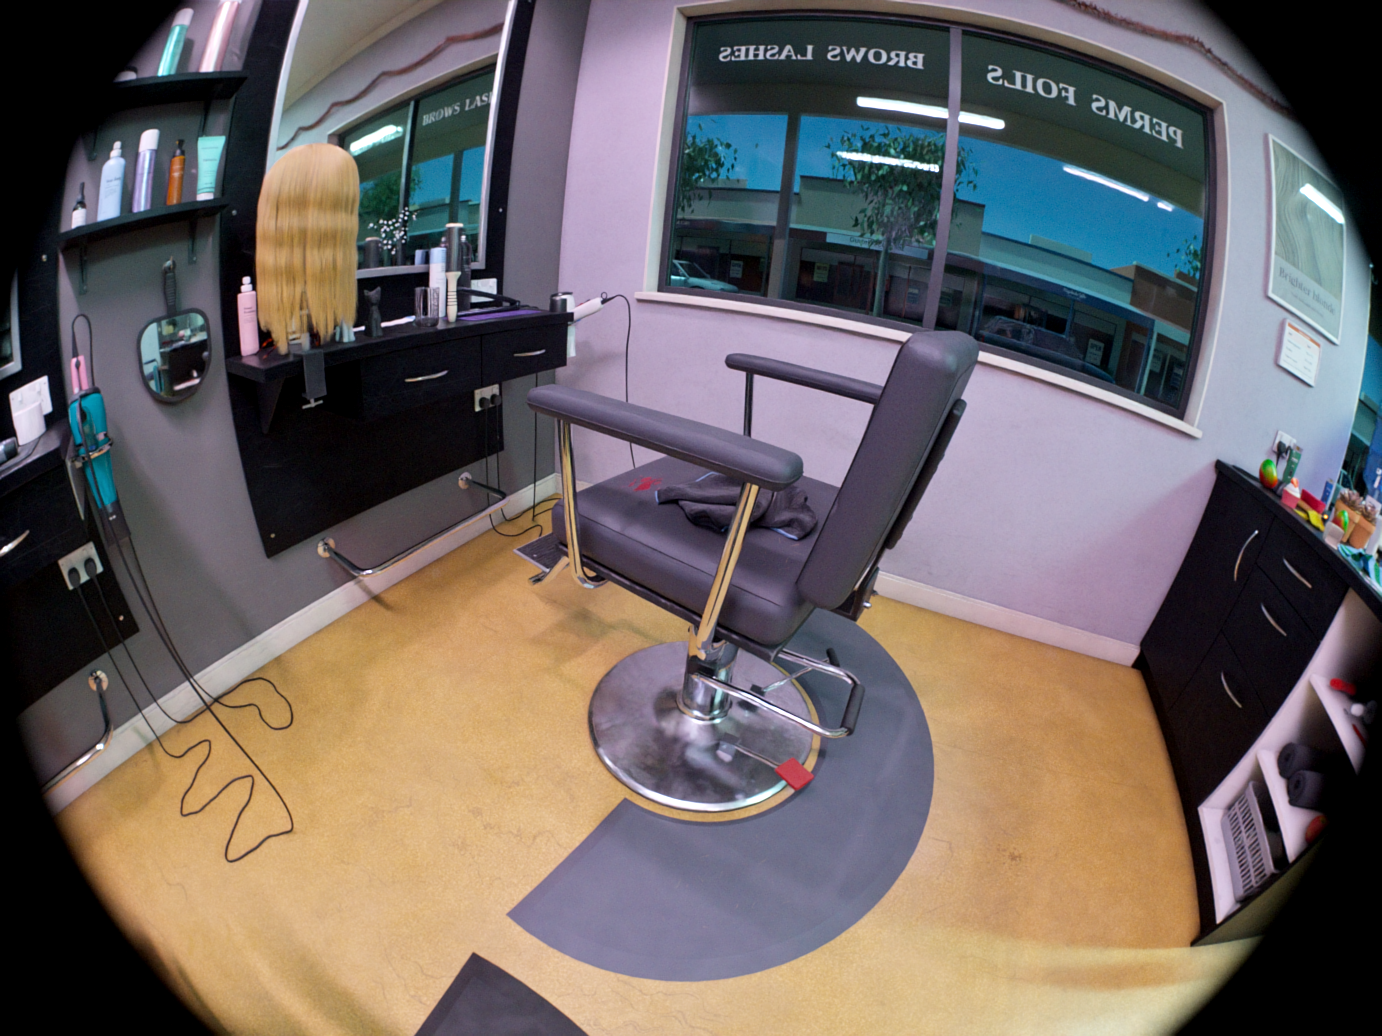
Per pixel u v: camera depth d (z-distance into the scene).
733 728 1.119
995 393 1.362
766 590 0.691
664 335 1.779
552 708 1.169
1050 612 1.494
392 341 0.959
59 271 0.307
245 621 0.998
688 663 1.061
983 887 0.742
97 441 0.408
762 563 0.746
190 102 0.426
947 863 0.813
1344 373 0.602
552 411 0.682
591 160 1.625
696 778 1.002
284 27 0.509
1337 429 0.681
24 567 0.256
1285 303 0.703
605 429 0.634
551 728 1.111
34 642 0.342
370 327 0.948
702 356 1.747
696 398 1.817
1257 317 0.802
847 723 0.941
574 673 1.291
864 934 0.682
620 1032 0.494
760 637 0.690
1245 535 0.841
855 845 0.866
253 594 1.018
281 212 0.578
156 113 0.359
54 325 0.335
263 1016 0.276
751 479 0.537
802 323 1.556
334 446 1.183
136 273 0.511
